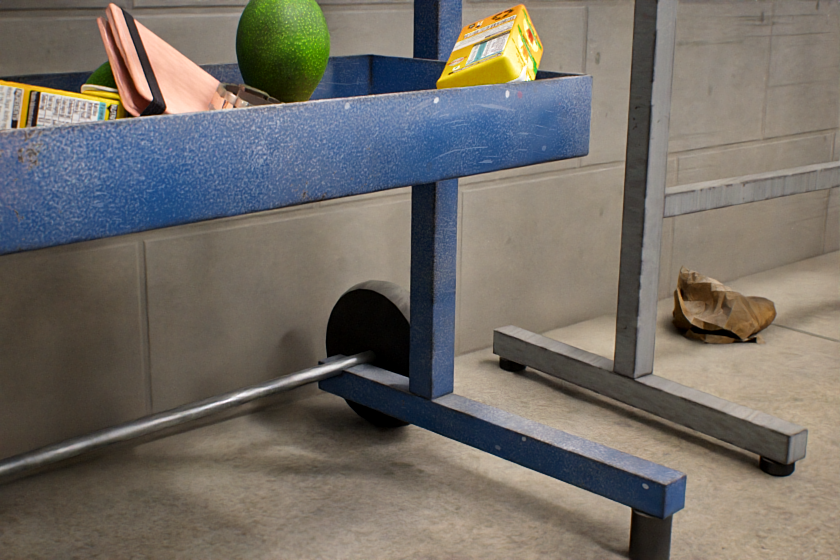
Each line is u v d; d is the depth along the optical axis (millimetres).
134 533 979
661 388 1199
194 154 639
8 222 570
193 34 1103
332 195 715
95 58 1044
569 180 1495
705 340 1490
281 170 683
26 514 1009
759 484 1089
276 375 1248
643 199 1178
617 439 1187
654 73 1145
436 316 1054
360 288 1180
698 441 1185
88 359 1098
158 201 628
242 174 664
